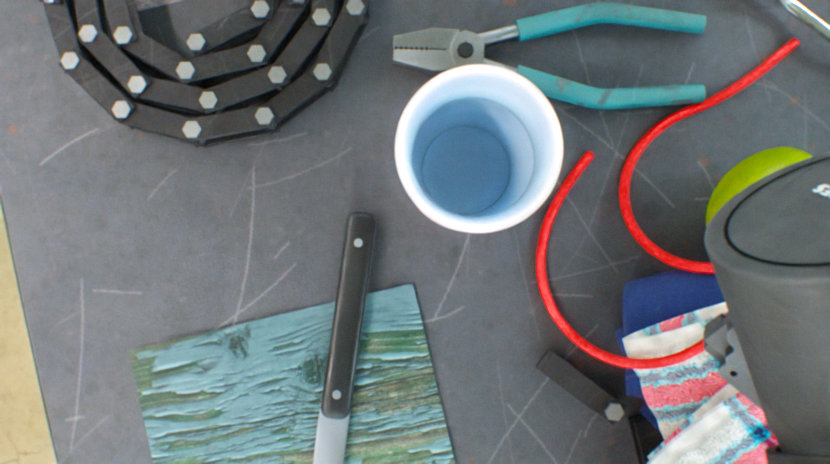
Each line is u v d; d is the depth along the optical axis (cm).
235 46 42.0
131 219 42.3
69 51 40.8
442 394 41.8
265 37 40.7
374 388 41.7
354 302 41.0
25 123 42.5
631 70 42.5
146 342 42.0
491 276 42.1
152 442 41.6
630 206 42.2
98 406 41.9
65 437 41.9
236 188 42.3
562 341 41.9
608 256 42.1
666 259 39.7
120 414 41.9
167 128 40.6
